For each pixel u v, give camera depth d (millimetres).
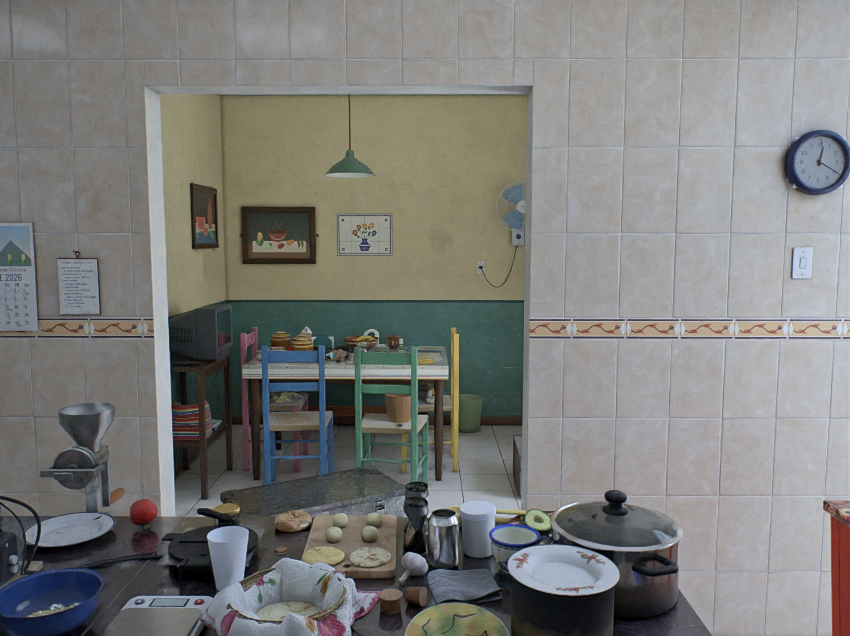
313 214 5830
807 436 2700
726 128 2585
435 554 1503
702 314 2656
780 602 2769
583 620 1161
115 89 2591
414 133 5781
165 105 4563
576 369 2682
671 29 2551
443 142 5786
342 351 4673
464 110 5758
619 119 2585
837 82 2564
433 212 5845
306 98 5760
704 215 2618
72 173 2623
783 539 2743
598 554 1295
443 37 2561
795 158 2558
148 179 2628
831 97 2570
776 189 2606
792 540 2743
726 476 2719
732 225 2621
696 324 2660
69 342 2689
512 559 1275
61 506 2756
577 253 2637
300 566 1344
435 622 1276
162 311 2767
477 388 5994
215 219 5589
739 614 2776
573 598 1152
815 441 2702
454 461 4788
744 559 2752
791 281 2640
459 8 2550
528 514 1708
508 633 1231
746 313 2653
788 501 2727
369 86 2596
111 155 2615
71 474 1643
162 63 2580
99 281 2664
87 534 1677
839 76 2562
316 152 5804
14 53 2580
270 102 5766
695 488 2725
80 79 2588
